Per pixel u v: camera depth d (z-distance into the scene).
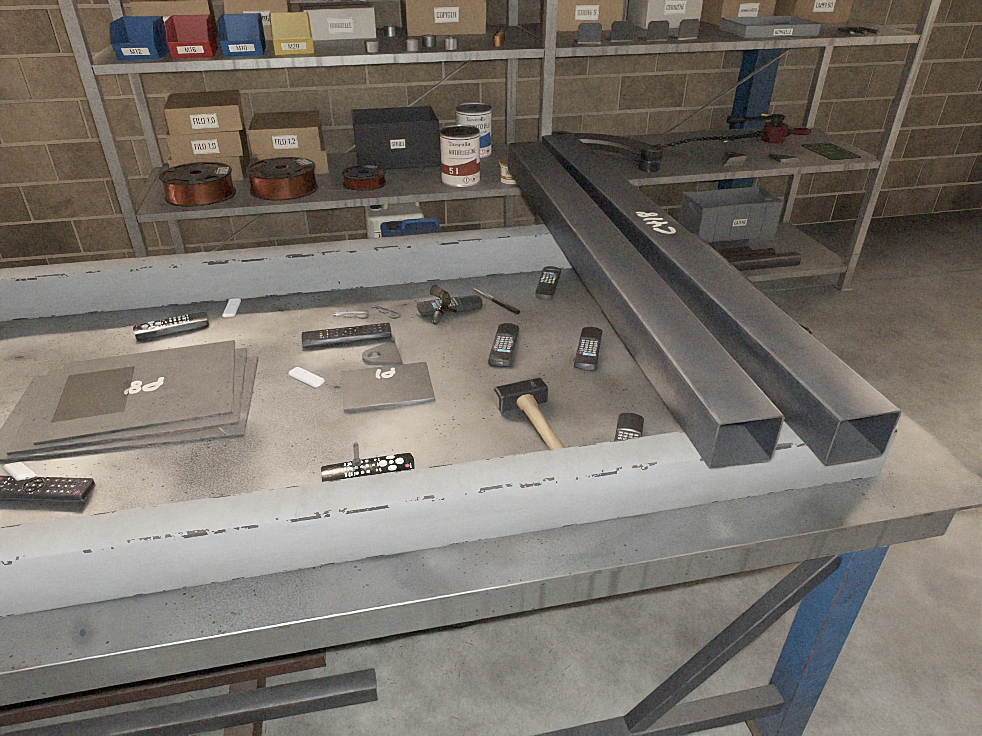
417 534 1.166
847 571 1.393
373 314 1.872
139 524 1.080
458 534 1.187
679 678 1.558
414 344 1.746
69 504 1.282
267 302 1.927
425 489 1.145
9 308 1.818
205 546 1.083
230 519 1.089
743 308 1.450
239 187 3.166
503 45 2.924
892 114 3.393
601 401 1.548
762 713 1.682
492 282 2.030
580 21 3.231
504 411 1.513
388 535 1.153
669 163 3.465
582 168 2.207
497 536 1.211
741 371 1.256
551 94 2.971
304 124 3.235
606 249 1.694
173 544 1.068
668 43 2.971
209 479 1.338
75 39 2.510
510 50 2.842
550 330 1.804
